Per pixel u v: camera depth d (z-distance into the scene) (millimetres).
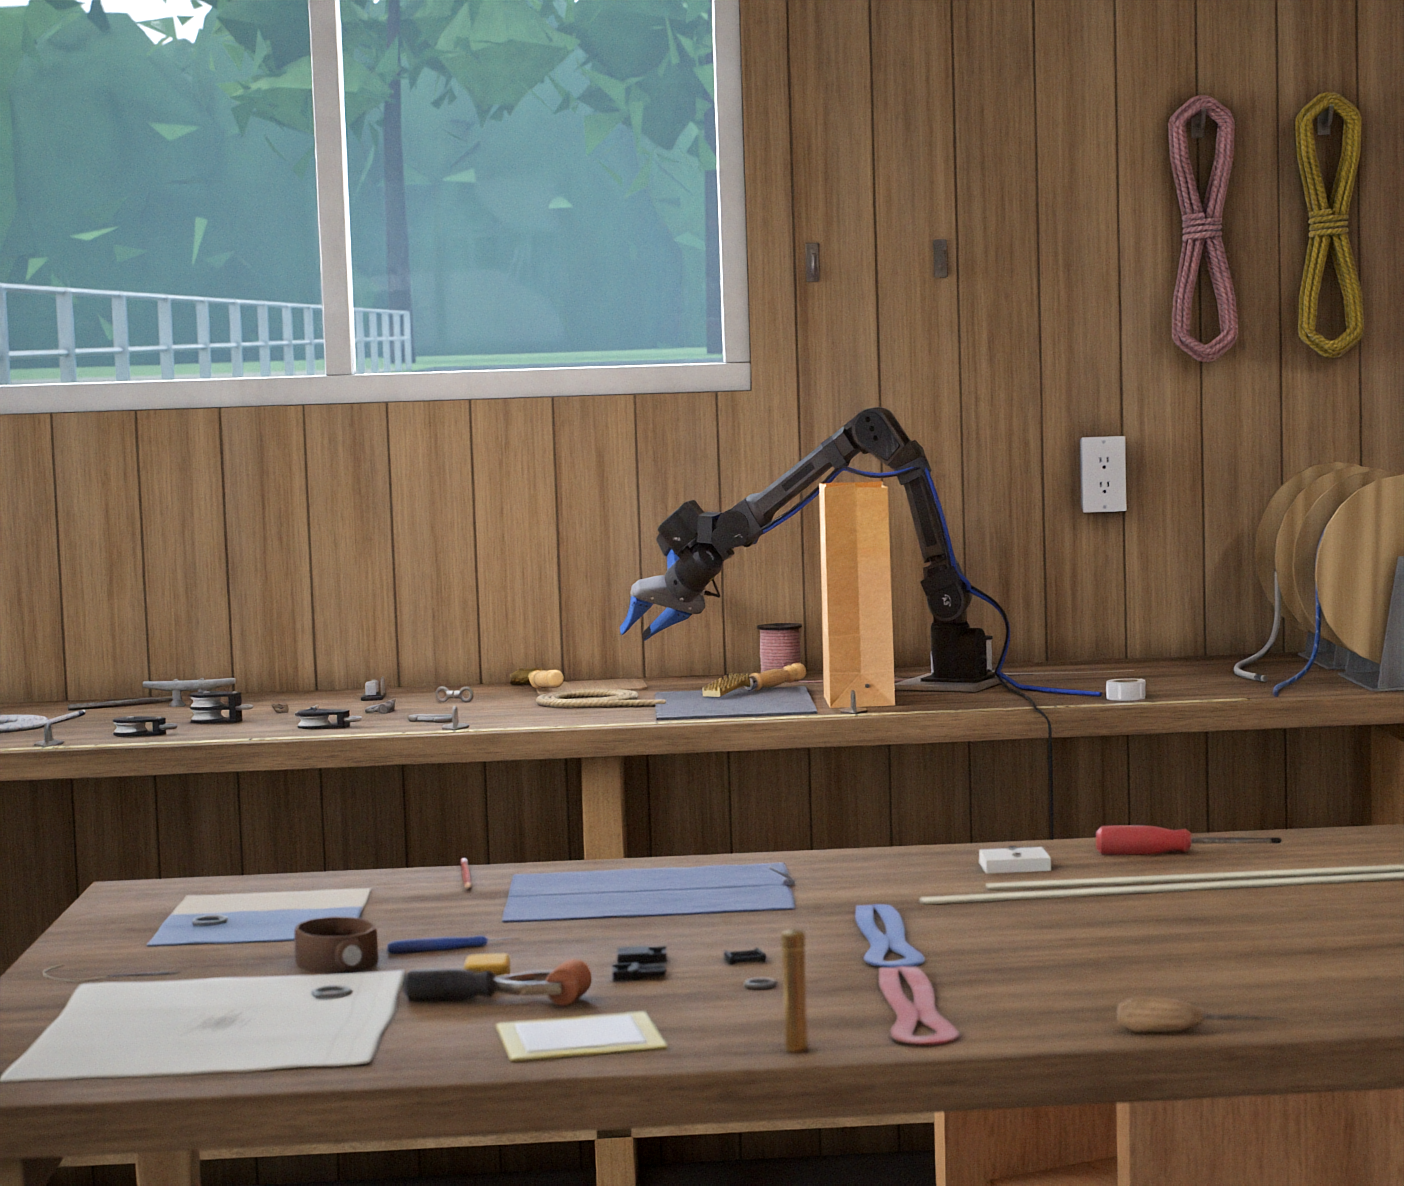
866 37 5081
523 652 5140
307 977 2806
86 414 5040
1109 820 5254
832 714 4584
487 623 5130
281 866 5144
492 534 5116
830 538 4633
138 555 5071
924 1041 2475
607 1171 4623
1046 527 5192
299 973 2832
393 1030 2589
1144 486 5198
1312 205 5140
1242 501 5215
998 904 3063
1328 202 5174
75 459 5046
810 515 5156
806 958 2831
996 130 5115
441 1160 5219
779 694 4815
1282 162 5161
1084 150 5131
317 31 5021
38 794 5098
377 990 2742
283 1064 2469
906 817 5224
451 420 5090
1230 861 3262
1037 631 5209
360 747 4476
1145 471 5196
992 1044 2474
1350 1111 3585
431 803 5154
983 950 2842
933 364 5147
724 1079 2413
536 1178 5183
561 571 5131
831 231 5110
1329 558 4663
